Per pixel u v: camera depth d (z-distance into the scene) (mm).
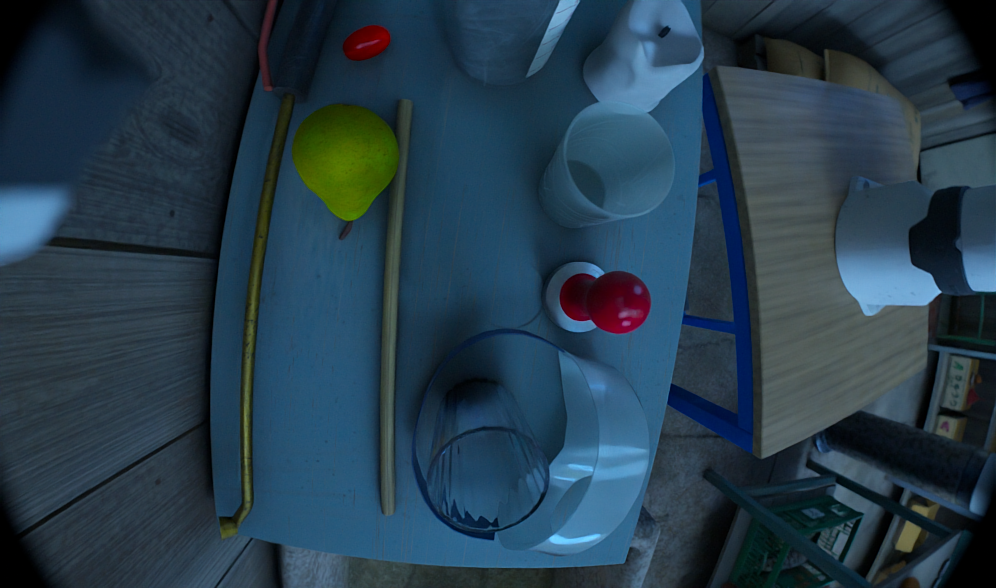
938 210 214
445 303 257
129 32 120
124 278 158
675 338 282
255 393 242
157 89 154
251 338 224
